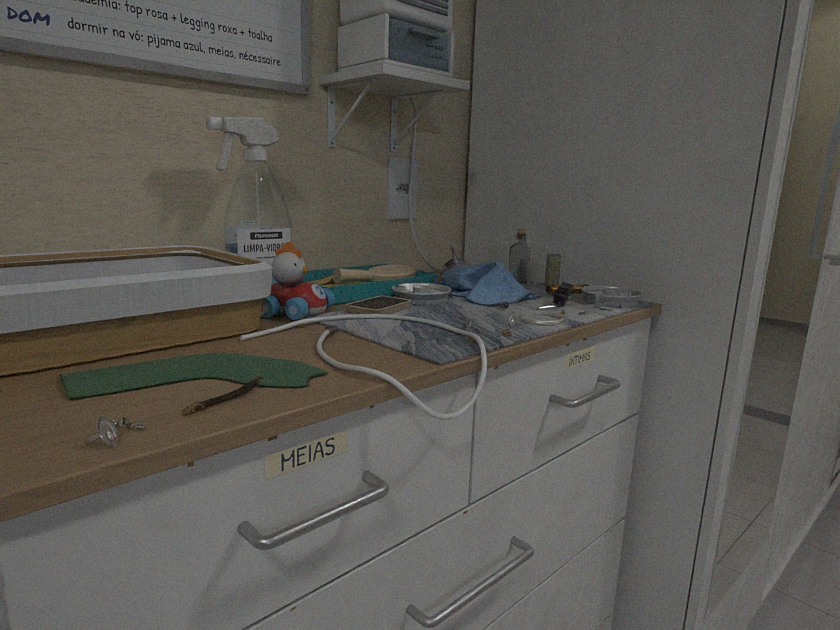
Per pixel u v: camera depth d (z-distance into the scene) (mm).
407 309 825
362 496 505
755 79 817
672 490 994
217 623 464
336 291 846
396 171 1101
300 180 968
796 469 1438
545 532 828
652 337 981
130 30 740
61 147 722
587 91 1005
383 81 905
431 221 1202
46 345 529
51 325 521
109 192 769
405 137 1110
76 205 745
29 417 434
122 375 518
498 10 1116
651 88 924
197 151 840
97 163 753
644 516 1039
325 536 529
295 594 516
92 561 385
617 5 945
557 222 1086
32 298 504
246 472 456
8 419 430
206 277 613
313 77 948
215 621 462
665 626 1040
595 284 1046
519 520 769
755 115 823
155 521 411
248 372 536
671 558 1013
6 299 491
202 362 560
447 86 934
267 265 680
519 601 815
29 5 664
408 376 551
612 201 1000
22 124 690
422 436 597
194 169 842
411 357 611
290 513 495
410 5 869
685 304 933
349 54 916
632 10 929
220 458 437
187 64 796
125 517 395
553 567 867
